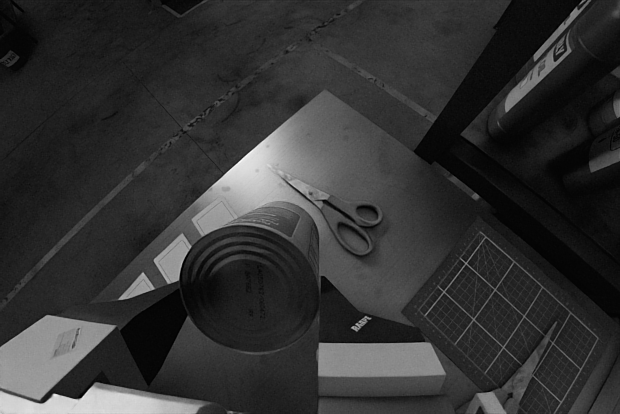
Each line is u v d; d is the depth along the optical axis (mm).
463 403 219
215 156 1402
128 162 1454
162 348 92
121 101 1657
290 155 332
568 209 273
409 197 298
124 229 1297
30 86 1901
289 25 1759
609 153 221
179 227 311
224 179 329
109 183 1414
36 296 1205
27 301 1198
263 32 1756
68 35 2125
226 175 331
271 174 325
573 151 285
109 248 1266
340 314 84
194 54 1746
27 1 2686
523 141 310
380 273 271
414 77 1480
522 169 297
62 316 76
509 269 256
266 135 1418
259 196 316
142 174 1411
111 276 1210
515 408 200
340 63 1569
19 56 1998
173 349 260
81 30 2120
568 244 260
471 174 313
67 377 52
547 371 216
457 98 245
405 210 293
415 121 1367
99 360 63
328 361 60
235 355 254
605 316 228
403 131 1350
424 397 57
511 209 298
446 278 260
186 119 1523
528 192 286
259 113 1480
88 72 1841
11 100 1872
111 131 1563
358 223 282
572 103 325
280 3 1878
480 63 198
